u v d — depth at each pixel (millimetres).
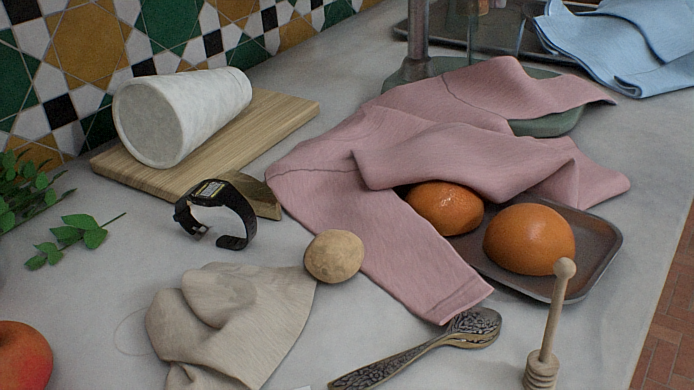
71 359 430
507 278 453
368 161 554
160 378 411
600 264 460
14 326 387
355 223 526
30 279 508
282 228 548
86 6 640
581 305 446
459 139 577
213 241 538
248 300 436
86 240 542
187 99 589
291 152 650
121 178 623
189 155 637
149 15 709
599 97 689
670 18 844
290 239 534
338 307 459
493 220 499
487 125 645
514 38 923
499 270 481
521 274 475
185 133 579
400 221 511
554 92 693
